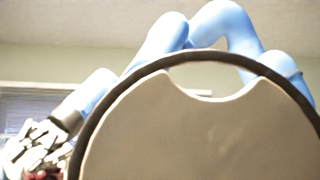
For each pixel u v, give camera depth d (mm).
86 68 5118
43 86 4976
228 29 1728
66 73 5089
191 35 1805
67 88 4991
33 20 4728
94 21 4733
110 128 1024
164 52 1655
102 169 1015
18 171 1633
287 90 1076
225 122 1052
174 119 1040
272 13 4577
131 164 1023
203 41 1790
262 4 4446
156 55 1645
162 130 1035
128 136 1027
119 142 1024
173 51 1673
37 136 1506
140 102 1035
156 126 1035
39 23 4776
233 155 1048
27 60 5088
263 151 1056
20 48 5111
